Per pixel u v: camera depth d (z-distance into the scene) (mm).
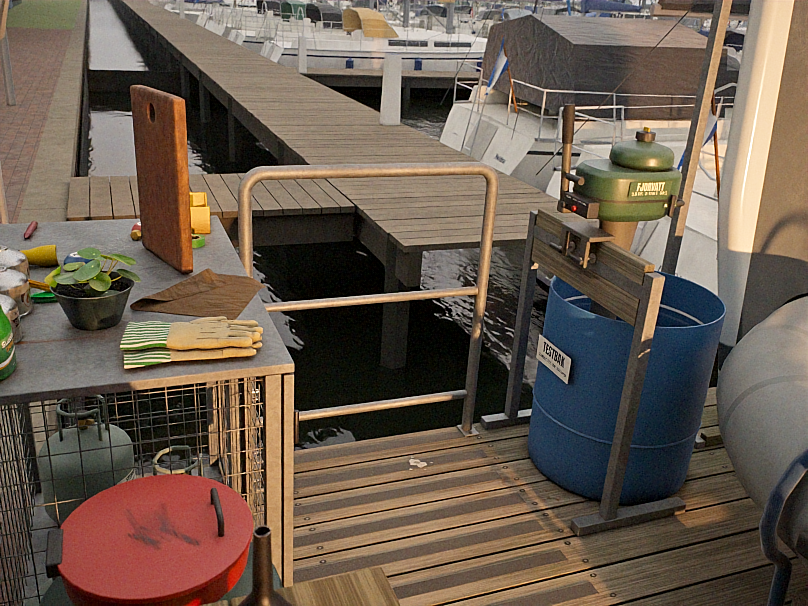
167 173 1724
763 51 2547
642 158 2260
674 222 2913
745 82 2610
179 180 1692
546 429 2618
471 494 2566
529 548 2322
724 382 2084
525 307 2793
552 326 2531
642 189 2258
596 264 2345
